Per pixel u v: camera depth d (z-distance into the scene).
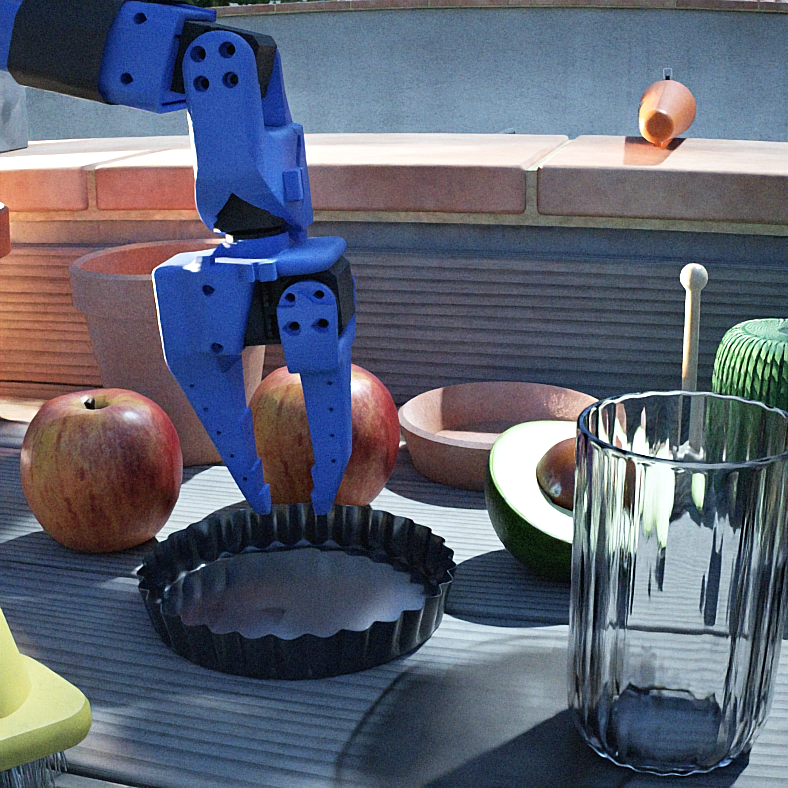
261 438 0.499
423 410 0.605
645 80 3.726
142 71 0.369
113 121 4.248
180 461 0.487
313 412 0.415
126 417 0.464
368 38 3.921
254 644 0.377
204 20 0.396
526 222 0.646
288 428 0.491
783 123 3.646
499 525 0.441
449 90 3.904
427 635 0.409
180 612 0.430
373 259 0.658
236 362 0.425
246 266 0.383
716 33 3.619
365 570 0.464
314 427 0.417
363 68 3.956
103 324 0.564
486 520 0.515
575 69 3.775
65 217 0.718
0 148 0.845
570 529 0.427
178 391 0.569
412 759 0.337
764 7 3.534
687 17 3.629
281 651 0.379
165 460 0.471
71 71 0.368
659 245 0.646
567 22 3.735
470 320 0.654
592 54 3.746
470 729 0.352
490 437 0.600
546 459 0.447
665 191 0.617
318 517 0.487
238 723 0.360
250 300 0.393
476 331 0.655
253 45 0.375
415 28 3.870
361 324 0.671
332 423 0.416
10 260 0.719
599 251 0.656
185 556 0.464
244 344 0.404
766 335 0.533
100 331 0.569
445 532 0.504
